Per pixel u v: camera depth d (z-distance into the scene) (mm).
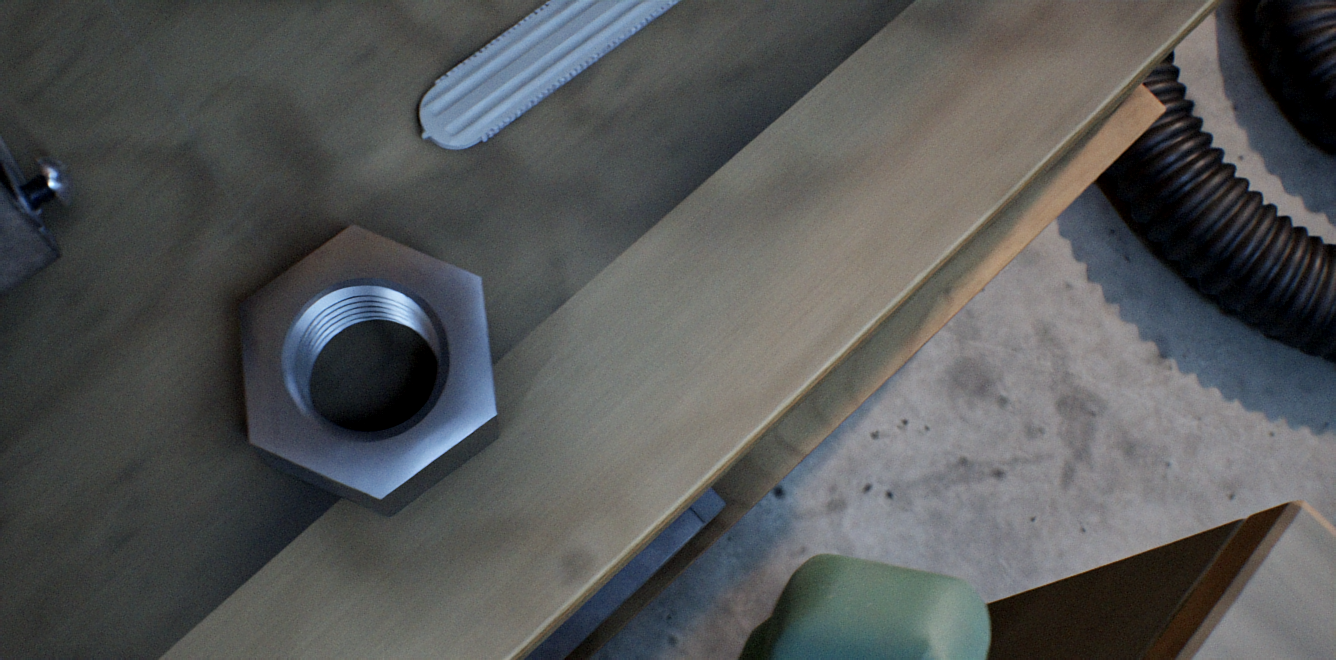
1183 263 1212
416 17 227
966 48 233
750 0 232
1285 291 1174
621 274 220
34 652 200
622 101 227
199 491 207
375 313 211
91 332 212
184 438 209
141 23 224
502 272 219
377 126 222
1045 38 235
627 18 228
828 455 1190
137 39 223
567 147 224
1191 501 1205
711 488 871
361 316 211
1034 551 1184
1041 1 237
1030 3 236
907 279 223
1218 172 1186
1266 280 1178
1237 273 1181
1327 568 207
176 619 203
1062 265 1245
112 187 217
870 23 233
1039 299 1236
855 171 227
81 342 211
